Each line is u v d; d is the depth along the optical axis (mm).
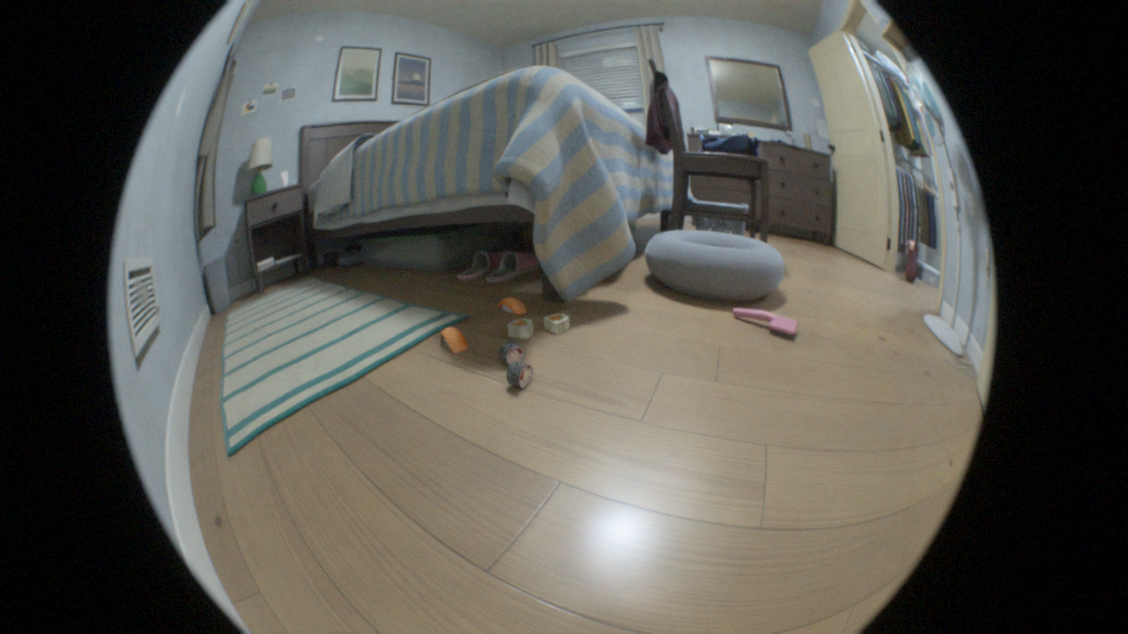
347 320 740
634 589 163
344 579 140
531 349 570
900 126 589
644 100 2475
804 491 201
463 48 2551
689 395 406
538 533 229
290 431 319
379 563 173
